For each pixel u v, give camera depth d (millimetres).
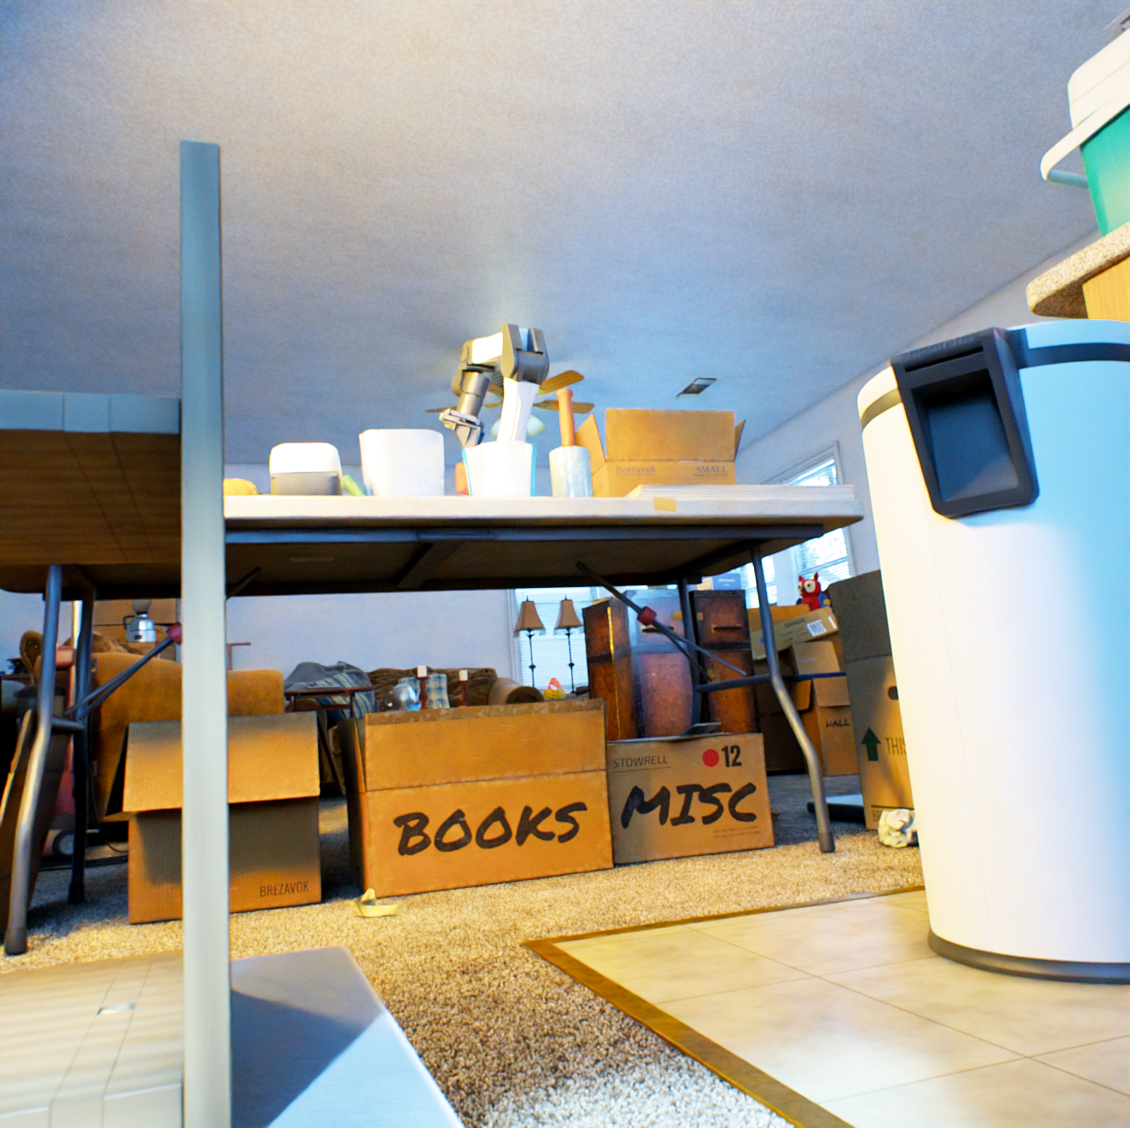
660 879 1816
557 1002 1045
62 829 3132
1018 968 997
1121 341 1070
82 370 5314
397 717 1898
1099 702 991
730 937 1277
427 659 7338
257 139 3441
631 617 4010
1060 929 978
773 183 3974
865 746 2345
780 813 2897
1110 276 1366
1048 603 1020
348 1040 475
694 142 3653
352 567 2241
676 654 4026
